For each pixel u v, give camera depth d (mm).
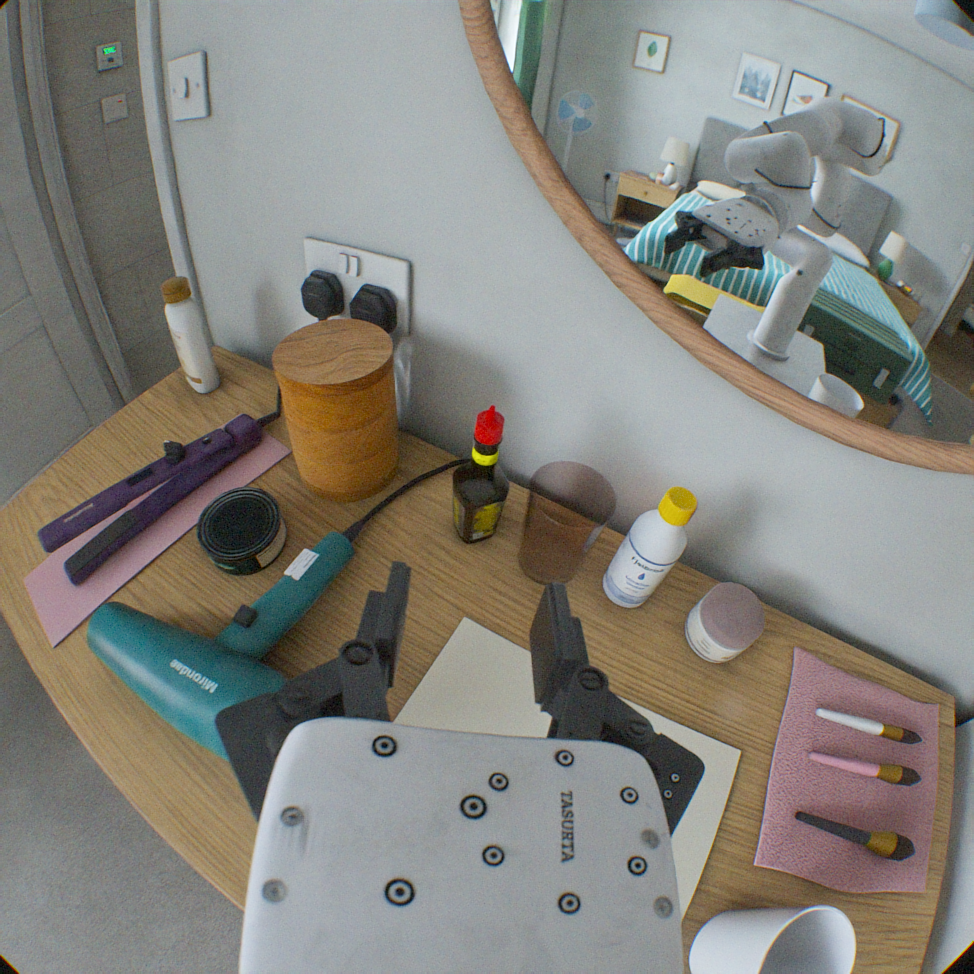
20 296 853
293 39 296
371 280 449
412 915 65
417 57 277
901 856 221
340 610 394
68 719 278
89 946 466
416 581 422
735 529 427
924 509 296
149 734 291
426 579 424
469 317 431
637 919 68
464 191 347
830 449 323
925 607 343
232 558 379
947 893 215
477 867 76
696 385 359
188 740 296
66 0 493
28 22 418
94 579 369
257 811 91
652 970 58
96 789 742
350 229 426
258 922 59
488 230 362
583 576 441
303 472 459
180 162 465
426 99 301
